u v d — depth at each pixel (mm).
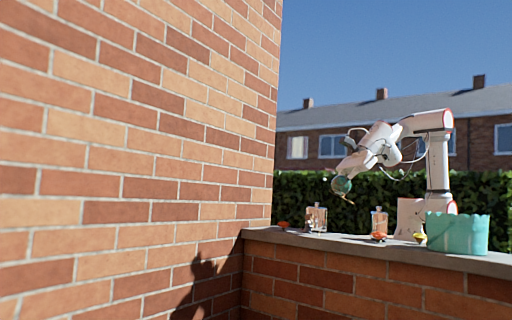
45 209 825
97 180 935
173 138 1161
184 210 1203
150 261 1083
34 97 805
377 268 1167
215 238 1342
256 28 1581
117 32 985
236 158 1454
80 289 896
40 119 815
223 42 1382
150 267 1083
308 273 1309
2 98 757
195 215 1249
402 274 1120
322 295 1268
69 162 872
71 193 876
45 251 825
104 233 952
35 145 806
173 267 1162
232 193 1432
